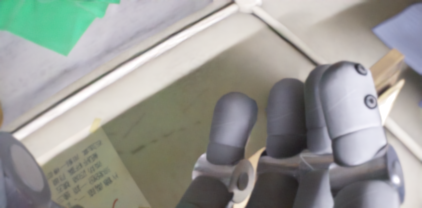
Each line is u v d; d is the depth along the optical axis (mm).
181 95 642
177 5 715
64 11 574
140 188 551
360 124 73
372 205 63
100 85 657
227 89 638
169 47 695
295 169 113
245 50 684
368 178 69
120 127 619
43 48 596
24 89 625
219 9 759
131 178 559
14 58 571
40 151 610
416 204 473
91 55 672
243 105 126
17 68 587
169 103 636
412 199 479
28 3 522
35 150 613
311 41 679
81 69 679
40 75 628
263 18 708
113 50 696
